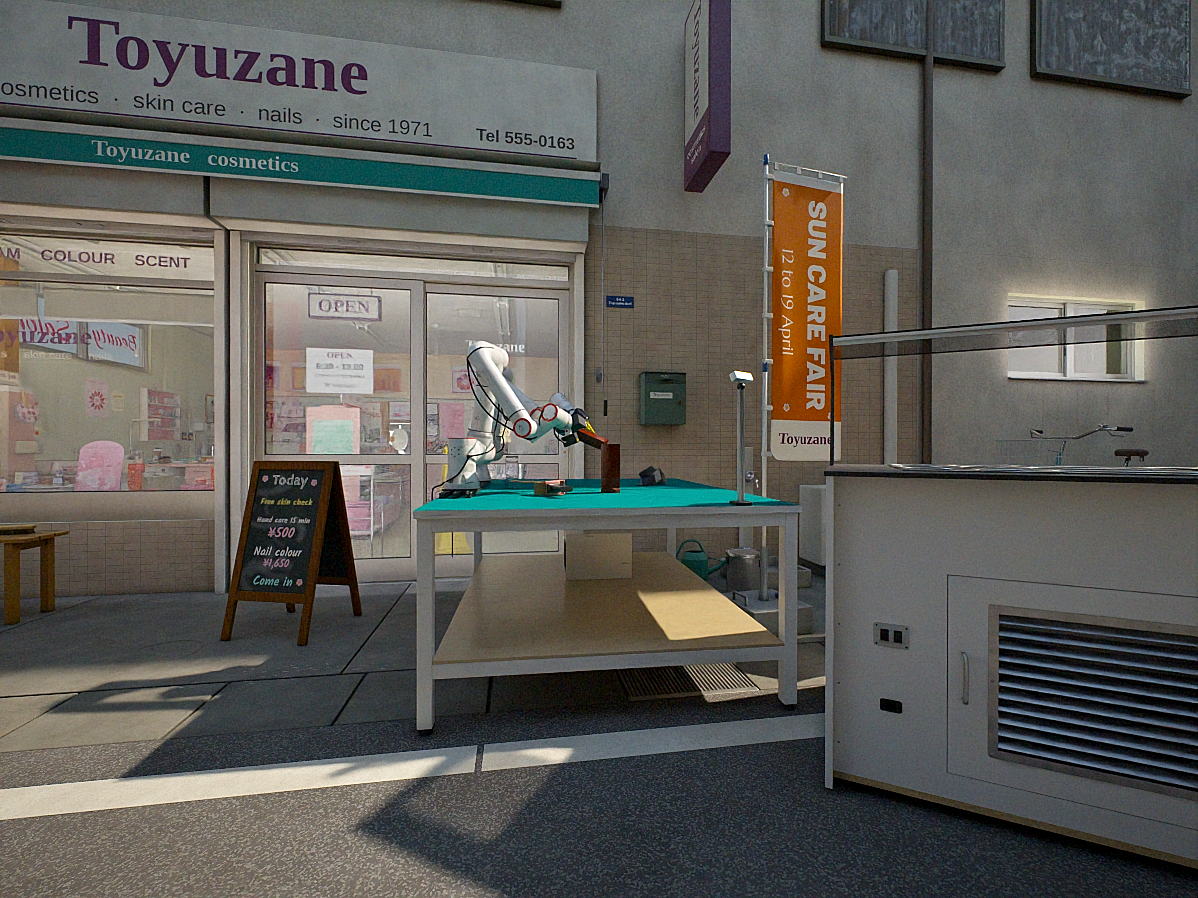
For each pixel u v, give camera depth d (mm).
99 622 2628
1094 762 1135
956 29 4033
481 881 1062
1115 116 4353
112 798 1311
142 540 3147
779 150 3840
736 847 1154
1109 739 1124
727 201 3773
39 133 2758
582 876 1075
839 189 2740
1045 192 4238
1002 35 4104
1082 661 1418
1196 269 4505
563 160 3260
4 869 1091
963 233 4109
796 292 2657
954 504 1240
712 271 3756
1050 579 1162
